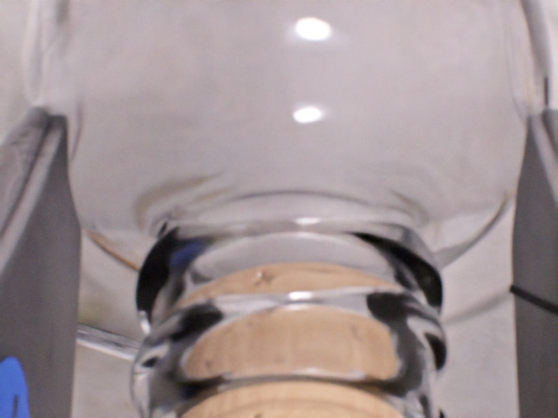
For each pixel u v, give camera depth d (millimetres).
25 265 79
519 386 94
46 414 86
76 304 96
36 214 81
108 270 220
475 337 237
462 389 250
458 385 249
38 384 83
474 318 232
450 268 221
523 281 92
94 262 218
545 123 90
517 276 95
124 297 226
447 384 249
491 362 243
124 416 256
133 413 256
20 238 77
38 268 82
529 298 89
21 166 84
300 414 74
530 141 90
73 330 95
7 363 75
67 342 92
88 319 230
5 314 75
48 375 86
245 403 75
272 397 75
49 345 86
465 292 226
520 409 93
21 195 81
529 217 90
